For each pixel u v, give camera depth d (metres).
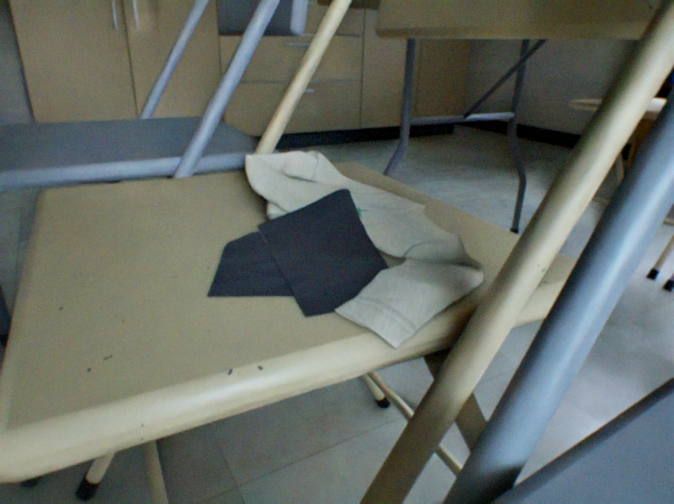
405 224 0.399
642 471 0.186
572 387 0.938
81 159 0.637
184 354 0.248
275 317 0.283
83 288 0.310
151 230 0.407
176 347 0.253
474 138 3.480
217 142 0.767
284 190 0.453
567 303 0.195
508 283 0.267
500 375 0.967
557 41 3.157
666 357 1.038
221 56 2.538
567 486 0.179
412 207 0.475
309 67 0.603
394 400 0.707
